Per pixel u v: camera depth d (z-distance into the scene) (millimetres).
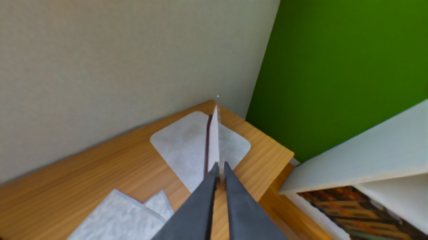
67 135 235
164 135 298
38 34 143
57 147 235
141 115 320
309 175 481
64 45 163
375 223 322
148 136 299
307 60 412
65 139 236
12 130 178
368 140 338
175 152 260
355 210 351
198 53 313
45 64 162
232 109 669
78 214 173
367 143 331
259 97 686
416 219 225
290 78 491
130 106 284
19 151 199
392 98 309
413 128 239
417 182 282
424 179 287
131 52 220
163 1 203
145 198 193
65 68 178
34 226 159
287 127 644
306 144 607
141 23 203
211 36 306
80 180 211
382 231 318
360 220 353
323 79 406
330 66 373
